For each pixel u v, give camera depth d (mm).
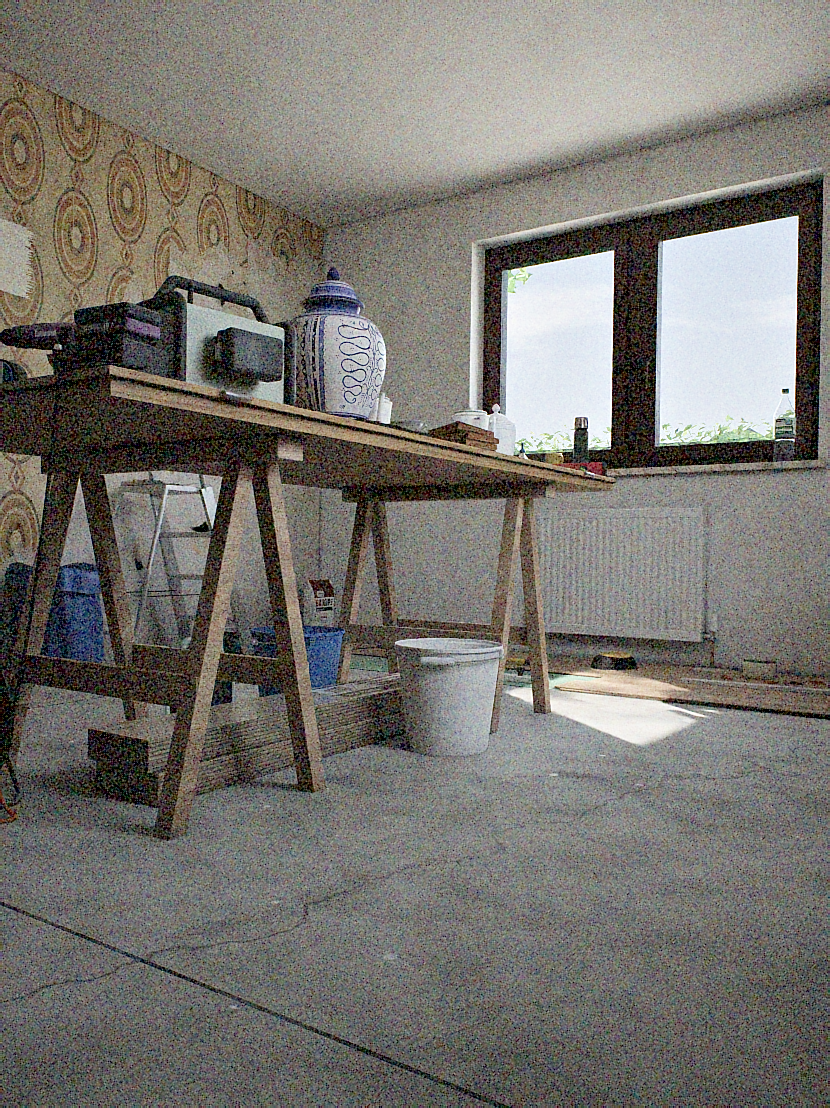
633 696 3095
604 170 4202
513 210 4471
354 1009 958
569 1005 973
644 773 2021
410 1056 870
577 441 4267
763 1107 798
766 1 3017
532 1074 843
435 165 4314
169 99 3724
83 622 3380
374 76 3520
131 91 3664
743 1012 964
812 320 3803
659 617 3946
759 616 3804
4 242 3505
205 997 979
